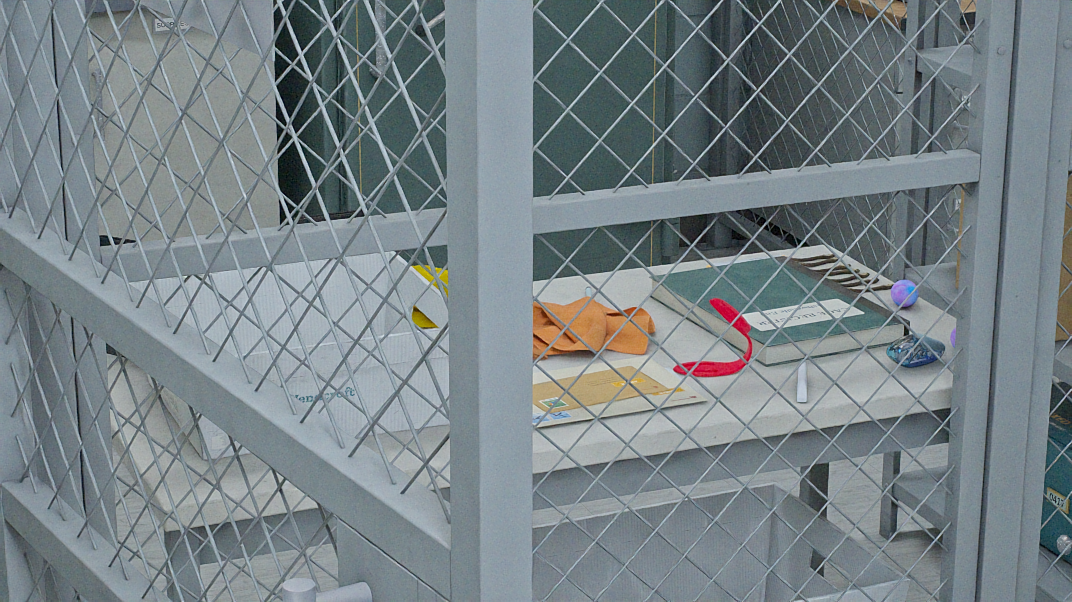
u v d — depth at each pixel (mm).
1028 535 2822
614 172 5086
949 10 4872
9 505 2233
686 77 5912
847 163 2595
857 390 2803
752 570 3329
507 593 1449
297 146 1597
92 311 1945
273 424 1666
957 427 2750
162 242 2320
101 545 2109
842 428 2805
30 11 2174
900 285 3076
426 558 1496
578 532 3204
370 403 2647
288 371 2585
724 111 5902
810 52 5646
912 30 4049
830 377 2665
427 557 1494
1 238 2116
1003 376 2724
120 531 4390
